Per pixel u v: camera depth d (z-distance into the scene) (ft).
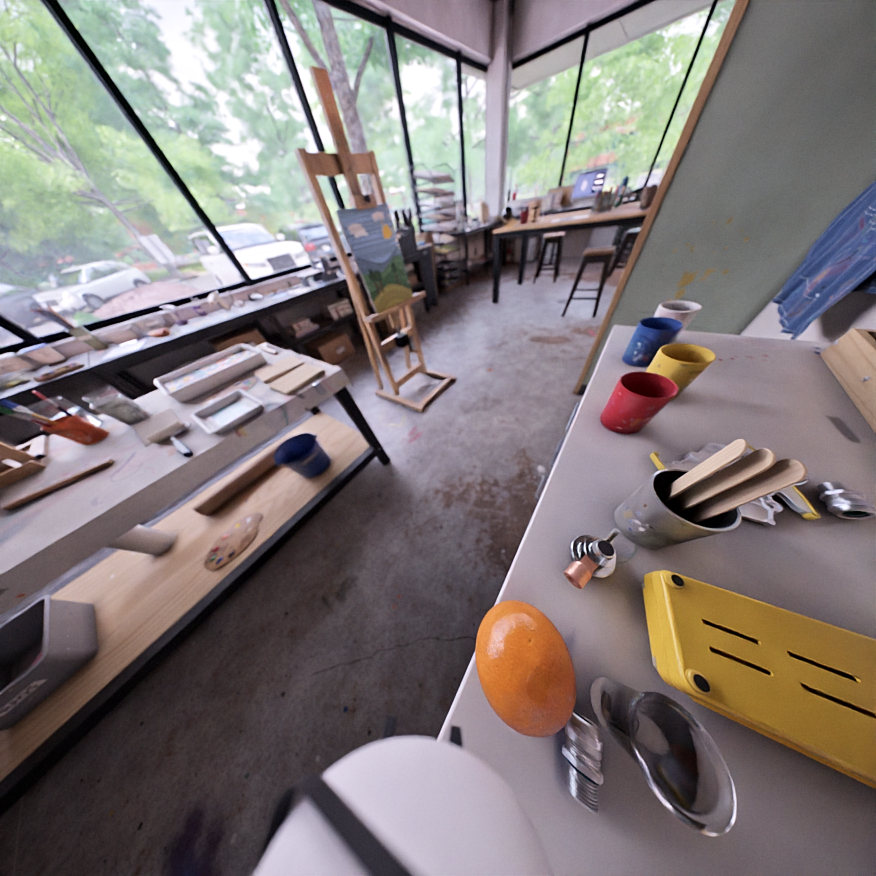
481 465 4.609
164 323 6.035
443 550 3.564
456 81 11.194
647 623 0.646
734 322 3.408
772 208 2.632
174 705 2.749
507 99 13.067
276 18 6.100
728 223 2.861
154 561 3.435
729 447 0.508
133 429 2.762
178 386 3.237
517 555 0.822
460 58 10.675
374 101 69.938
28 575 1.669
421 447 5.200
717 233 2.957
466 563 3.390
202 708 2.696
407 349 6.993
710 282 3.272
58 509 1.959
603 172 12.785
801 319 2.059
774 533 0.758
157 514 4.900
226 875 1.953
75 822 2.254
